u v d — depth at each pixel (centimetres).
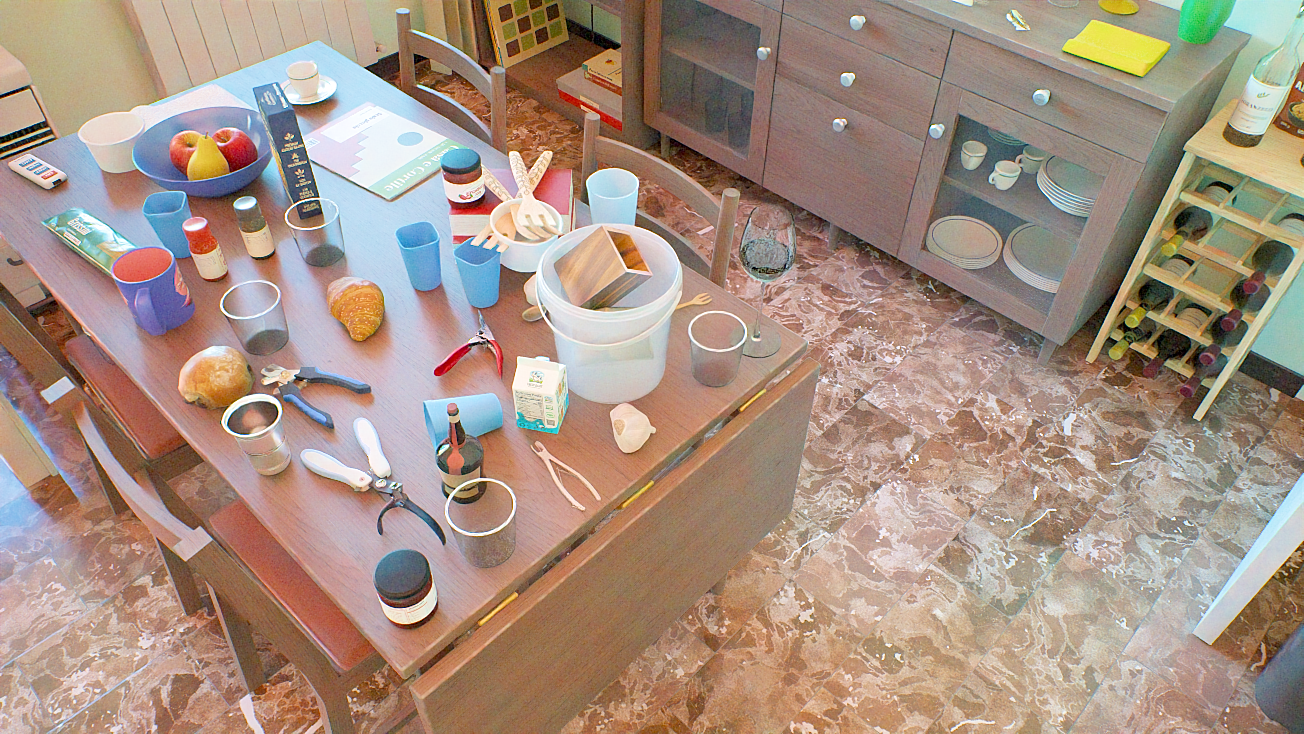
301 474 130.3
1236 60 216.8
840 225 272.2
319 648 146.2
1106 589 206.5
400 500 127.6
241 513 159.6
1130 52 201.4
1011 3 219.1
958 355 256.2
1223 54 203.8
